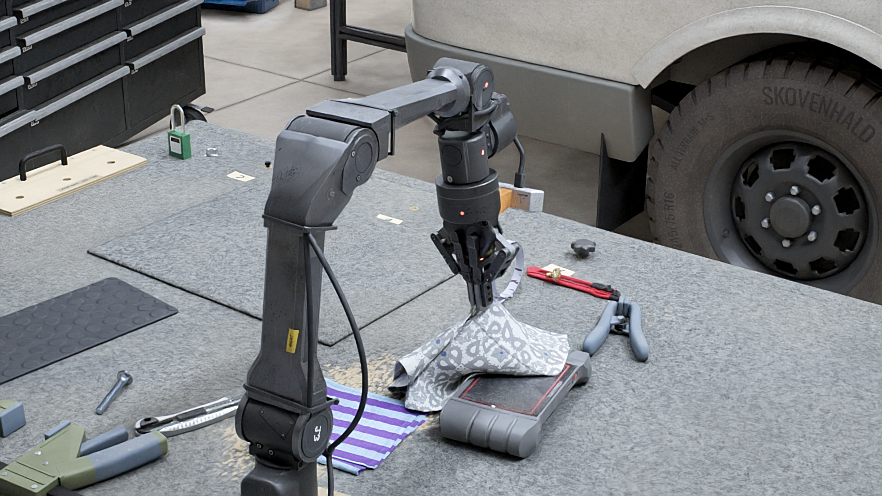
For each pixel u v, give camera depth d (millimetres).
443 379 1750
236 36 6125
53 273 2092
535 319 1969
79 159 2496
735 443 1680
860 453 1662
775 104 3254
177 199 2355
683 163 3453
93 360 1852
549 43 3555
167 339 1907
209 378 1812
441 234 1746
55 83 4034
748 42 3586
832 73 3172
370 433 1684
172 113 2511
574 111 3581
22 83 3836
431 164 4738
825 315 1987
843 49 3295
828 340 1919
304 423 1418
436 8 3742
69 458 1592
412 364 1707
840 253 3336
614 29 3423
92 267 2112
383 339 1912
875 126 3128
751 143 3362
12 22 3755
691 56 3696
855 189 3279
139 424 1689
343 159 1375
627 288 2061
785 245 3392
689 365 1852
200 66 4802
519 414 1665
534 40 3579
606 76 3494
